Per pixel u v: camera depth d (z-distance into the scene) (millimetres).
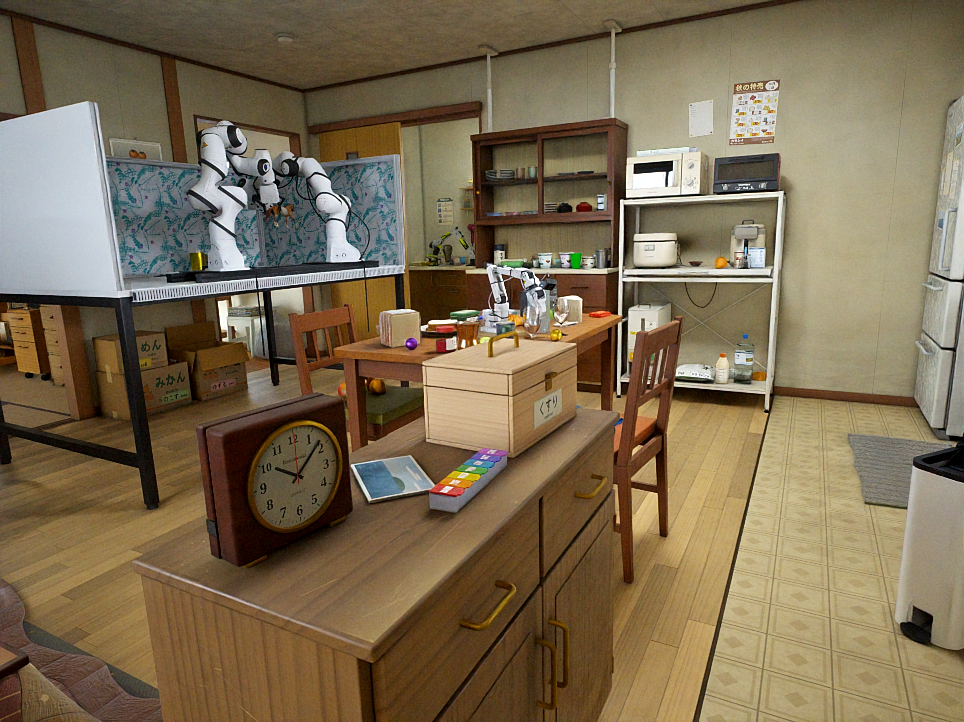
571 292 4067
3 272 2712
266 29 3809
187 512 2500
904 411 3565
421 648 629
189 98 4397
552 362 1099
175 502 2601
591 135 4232
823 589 1838
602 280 3950
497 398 993
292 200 4301
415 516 800
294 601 618
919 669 1496
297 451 717
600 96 4166
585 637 1142
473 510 812
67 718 1083
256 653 638
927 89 3335
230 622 650
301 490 727
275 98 5086
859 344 3717
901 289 3563
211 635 672
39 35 3544
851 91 3497
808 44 3552
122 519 2453
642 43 3976
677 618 1721
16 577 2041
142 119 4116
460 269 6426
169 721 752
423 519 790
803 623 1683
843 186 3602
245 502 667
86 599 1901
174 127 4310
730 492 2536
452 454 1025
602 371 2881
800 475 2689
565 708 1064
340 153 5243
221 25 3716
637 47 3995
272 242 4474
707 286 4071
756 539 2146
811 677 1481
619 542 2153
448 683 686
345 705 585
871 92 3454
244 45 4103
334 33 3919
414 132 6858
